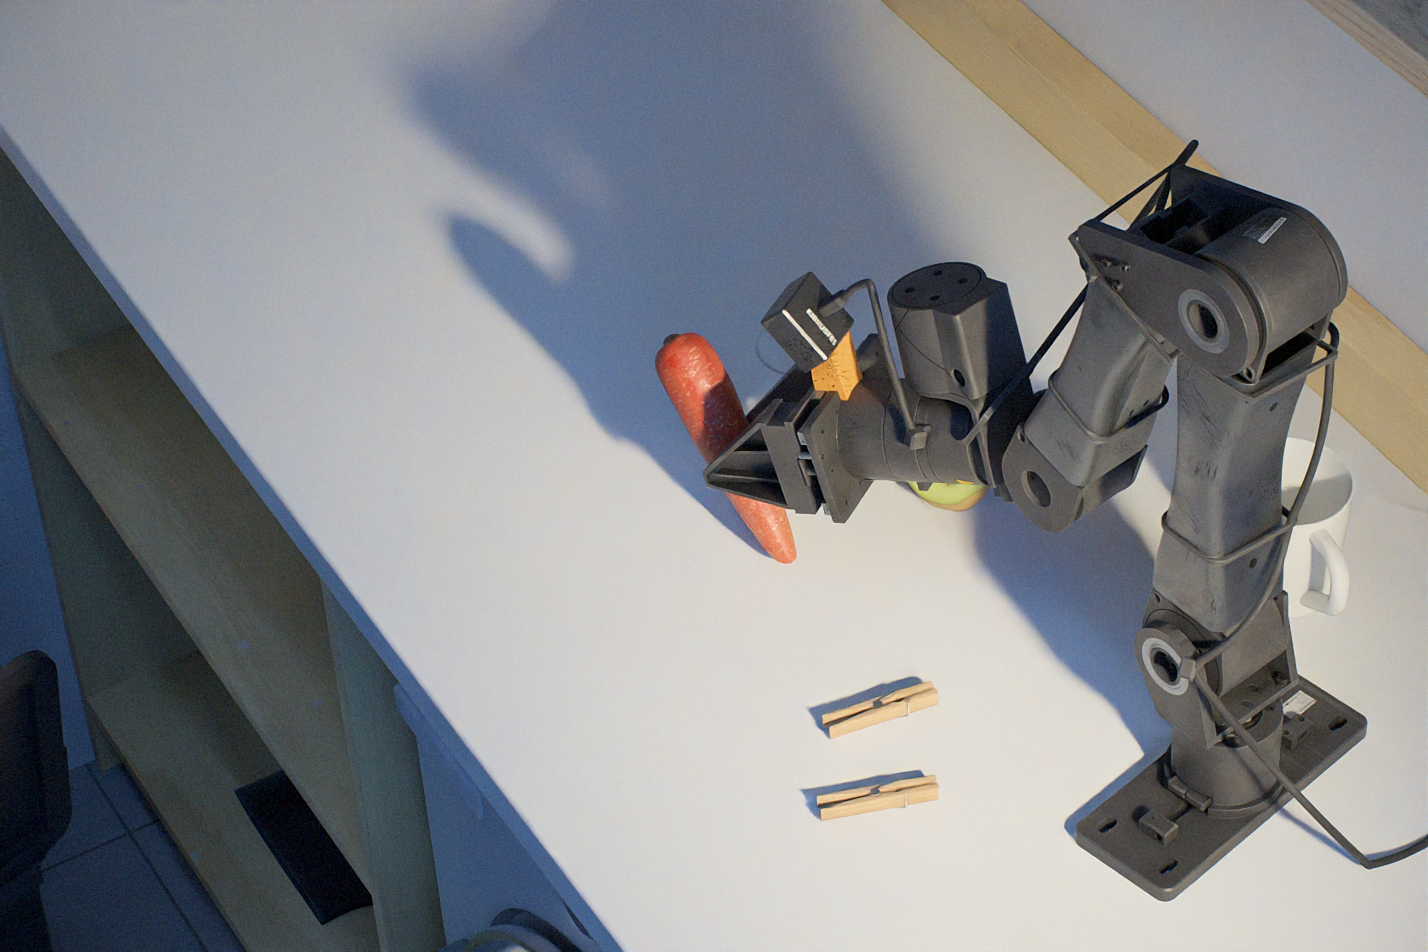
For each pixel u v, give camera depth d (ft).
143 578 11.220
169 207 8.763
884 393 7.401
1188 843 7.125
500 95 9.035
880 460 7.397
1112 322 6.653
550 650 7.627
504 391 8.226
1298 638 7.568
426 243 8.622
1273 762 6.882
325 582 7.930
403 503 7.970
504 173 8.805
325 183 8.805
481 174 8.806
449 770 8.129
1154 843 7.129
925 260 8.506
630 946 7.035
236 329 8.421
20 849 9.851
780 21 9.216
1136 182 8.486
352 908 10.694
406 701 8.242
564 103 9.000
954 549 7.801
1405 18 6.286
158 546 9.930
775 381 8.216
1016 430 7.083
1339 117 7.872
